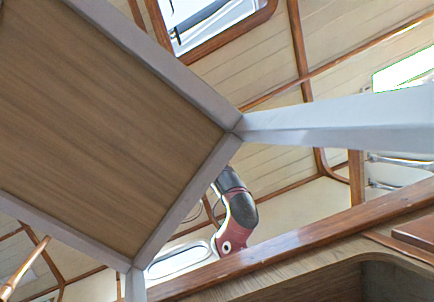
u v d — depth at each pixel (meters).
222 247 0.704
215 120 0.328
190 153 0.360
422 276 0.303
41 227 0.384
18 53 0.304
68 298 1.527
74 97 0.326
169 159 0.363
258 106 1.247
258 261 0.414
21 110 0.333
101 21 0.270
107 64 0.310
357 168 0.905
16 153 0.358
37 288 1.717
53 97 0.326
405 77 1.168
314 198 1.226
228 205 0.673
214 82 1.207
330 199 1.172
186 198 0.364
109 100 0.328
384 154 0.773
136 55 0.288
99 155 0.360
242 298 0.394
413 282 0.335
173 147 0.356
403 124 0.120
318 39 1.131
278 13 1.094
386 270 0.372
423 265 0.299
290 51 1.151
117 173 0.372
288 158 1.336
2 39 0.298
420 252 0.309
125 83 0.319
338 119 0.160
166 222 0.382
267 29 1.118
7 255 1.630
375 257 0.351
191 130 0.345
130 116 0.337
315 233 0.408
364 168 0.866
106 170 0.370
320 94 1.220
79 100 0.328
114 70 0.313
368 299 0.442
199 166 0.368
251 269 0.416
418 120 0.114
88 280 1.583
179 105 0.331
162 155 0.361
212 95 0.303
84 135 0.347
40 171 0.370
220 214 1.466
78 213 0.402
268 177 1.377
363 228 0.382
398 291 0.367
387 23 1.103
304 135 0.196
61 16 0.288
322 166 1.306
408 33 1.115
